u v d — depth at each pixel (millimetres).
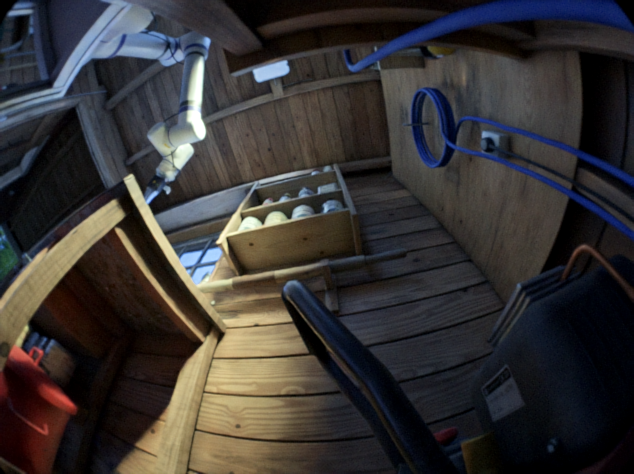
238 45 215
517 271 462
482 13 50
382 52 175
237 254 904
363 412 229
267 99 1327
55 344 392
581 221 276
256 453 368
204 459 348
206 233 1626
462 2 146
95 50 274
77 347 543
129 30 293
